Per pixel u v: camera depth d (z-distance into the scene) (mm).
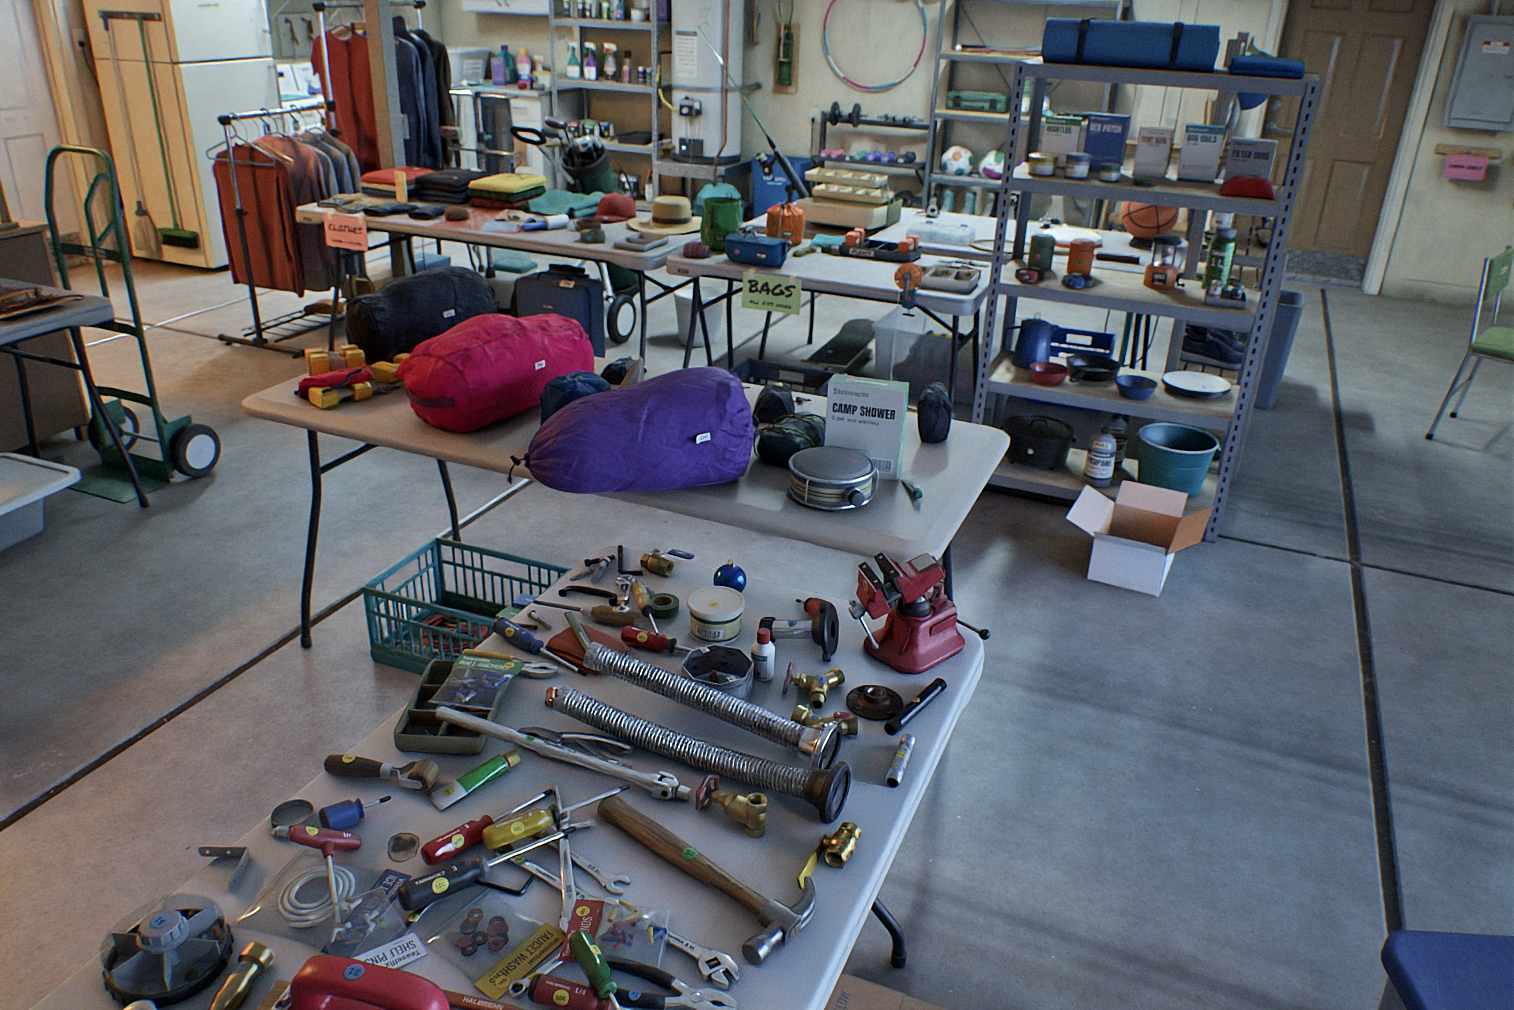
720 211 4328
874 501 2362
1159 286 3805
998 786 2670
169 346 5460
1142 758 2782
